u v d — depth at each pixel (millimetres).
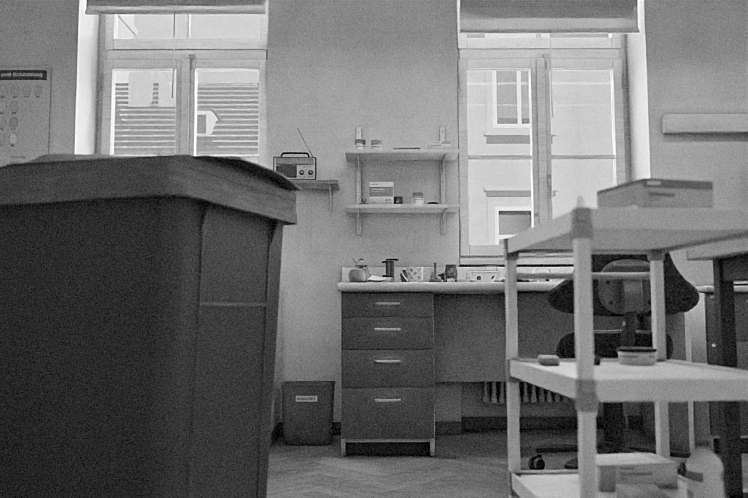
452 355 4038
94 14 4327
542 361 1773
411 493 2768
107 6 4334
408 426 3455
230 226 1792
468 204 4503
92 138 4488
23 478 1678
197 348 1658
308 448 3687
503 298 3819
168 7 4335
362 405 3462
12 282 1709
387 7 4298
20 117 4226
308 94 4254
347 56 4273
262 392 1947
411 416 3459
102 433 1610
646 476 1696
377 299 3504
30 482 1671
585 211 1335
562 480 1794
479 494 2750
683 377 1455
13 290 1708
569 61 4579
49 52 4270
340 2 4300
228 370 1790
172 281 1586
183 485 1617
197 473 1668
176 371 1591
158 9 4334
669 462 1711
